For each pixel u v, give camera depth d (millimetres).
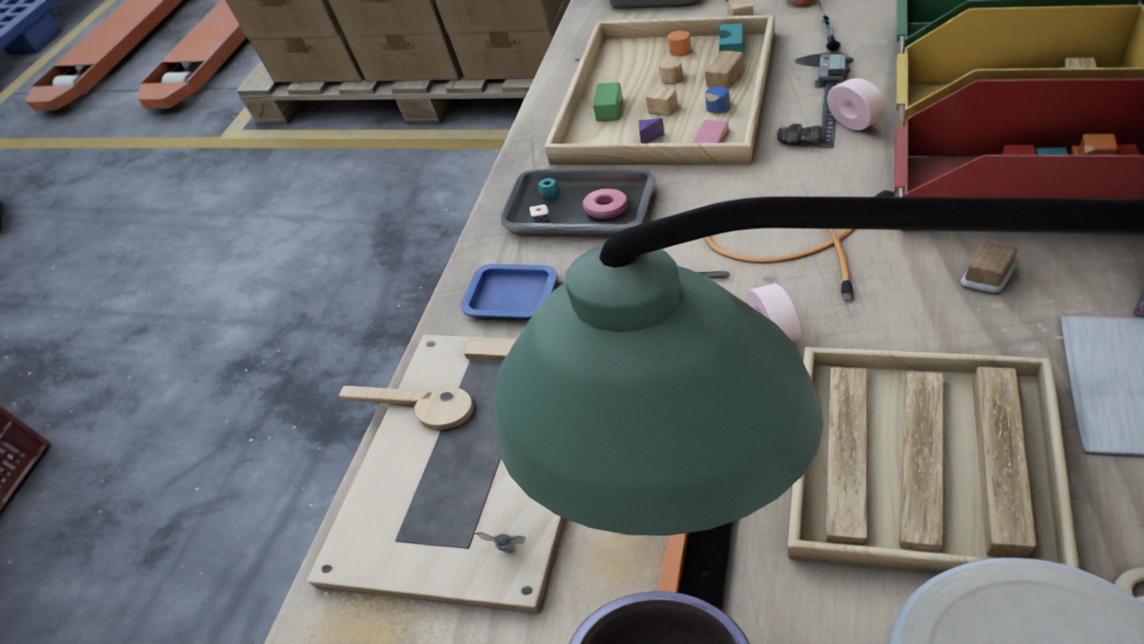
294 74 2662
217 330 2183
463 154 2553
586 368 417
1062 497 741
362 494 850
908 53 1164
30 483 1930
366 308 2167
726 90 1202
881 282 970
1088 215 329
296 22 2494
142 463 1927
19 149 2901
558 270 1052
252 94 2703
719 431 429
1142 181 902
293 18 2485
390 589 778
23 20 3292
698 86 1267
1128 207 327
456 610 775
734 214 359
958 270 967
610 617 658
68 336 2241
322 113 2801
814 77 1250
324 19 2469
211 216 2507
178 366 2116
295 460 1877
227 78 3032
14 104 3117
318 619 787
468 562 785
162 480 1888
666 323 412
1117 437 798
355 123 2737
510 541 772
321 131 2730
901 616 517
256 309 2217
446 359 955
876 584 741
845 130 1159
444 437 881
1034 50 1130
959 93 1013
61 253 2483
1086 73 989
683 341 413
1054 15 1085
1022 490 746
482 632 758
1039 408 830
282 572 1697
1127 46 1101
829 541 768
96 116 2977
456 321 1017
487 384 921
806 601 739
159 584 1715
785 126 1183
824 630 720
